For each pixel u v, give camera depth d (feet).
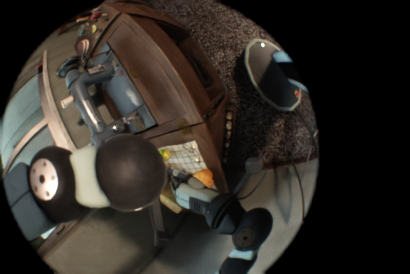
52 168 0.189
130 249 2.070
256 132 2.784
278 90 1.234
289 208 1.184
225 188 1.457
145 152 0.297
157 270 1.960
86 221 1.654
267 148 2.725
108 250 1.746
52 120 1.671
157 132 1.637
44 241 0.923
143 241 2.327
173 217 3.032
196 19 1.607
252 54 1.183
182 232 2.896
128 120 1.668
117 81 1.467
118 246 1.918
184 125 1.319
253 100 2.368
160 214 0.490
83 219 1.744
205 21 1.534
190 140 1.393
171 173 0.839
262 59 1.082
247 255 0.252
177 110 1.263
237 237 0.339
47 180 0.174
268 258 0.578
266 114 2.282
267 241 1.087
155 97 1.323
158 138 1.695
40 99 1.463
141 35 0.866
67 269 0.782
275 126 2.216
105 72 1.304
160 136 1.651
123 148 0.284
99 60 1.395
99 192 0.250
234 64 2.111
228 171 3.970
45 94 1.459
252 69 1.433
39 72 1.021
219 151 1.988
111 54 1.213
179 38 2.105
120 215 2.123
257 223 0.298
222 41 1.819
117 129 1.311
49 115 1.611
